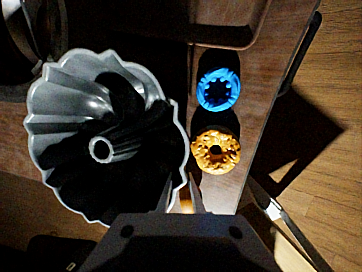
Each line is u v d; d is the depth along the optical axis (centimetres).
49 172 23.7
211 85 23.1
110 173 30.3
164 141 26.4
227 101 21.1
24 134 37.3
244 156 23.7
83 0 26.6
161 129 25.9
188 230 7.1
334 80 74.7
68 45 29.1
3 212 173.4
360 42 71.1
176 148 25.4
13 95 35.2
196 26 21.9
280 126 83.4
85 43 28.1
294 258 40.1
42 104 22.0
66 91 22.8
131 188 28.5
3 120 38.0
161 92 15.6
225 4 20.5
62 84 21.1
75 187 25.4
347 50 72.2
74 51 17.5
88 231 146.9
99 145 21.5
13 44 47.3
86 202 24.3
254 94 21.7
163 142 26.3
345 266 89.4
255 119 22.2
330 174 82.0
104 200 25.8
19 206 166.0
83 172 27.2
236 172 24.6
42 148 23.8
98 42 27.3
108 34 26.4
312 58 75.1
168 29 23.1
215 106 21.5
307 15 18.9
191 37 22.0
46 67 19.0
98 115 28.7
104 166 30.1
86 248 140.6
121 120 27.0
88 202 24.3
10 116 37.2
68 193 24.3
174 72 24.4
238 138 23.4
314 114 78.6
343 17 71.1
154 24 23.5
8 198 167.7
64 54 17.9
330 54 73.6
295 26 19.3
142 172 29.5
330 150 79.9
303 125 80.6
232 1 20.3
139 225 7.5
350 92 74.2
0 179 165.0
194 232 7.0
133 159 28.1
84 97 25.7
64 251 160.5
